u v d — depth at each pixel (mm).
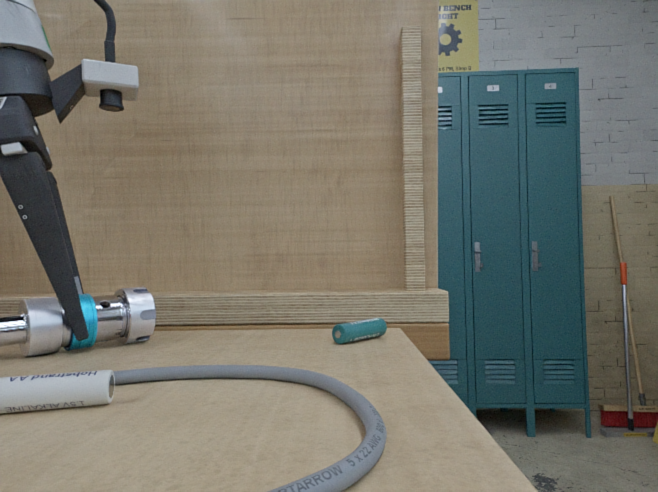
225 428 179
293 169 498
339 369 269
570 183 2605
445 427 176
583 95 3069
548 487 2023
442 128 2636
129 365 290
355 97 491
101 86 347
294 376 239
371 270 504
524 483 133
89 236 509
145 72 495
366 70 489
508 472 140
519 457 2316
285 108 494
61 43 495
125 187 504
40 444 168
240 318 459
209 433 174
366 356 304
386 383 238
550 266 2593
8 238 511
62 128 501
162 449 160
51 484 138
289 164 498
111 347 352
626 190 3043
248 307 459
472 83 2637
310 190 499
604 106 3064
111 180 504
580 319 2580
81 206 507
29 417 198
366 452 139
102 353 330
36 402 201
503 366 2588
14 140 286
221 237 505
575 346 2576
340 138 495
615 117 3060
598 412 2973
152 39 492
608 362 3011
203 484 135
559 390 2571
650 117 3054
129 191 504
